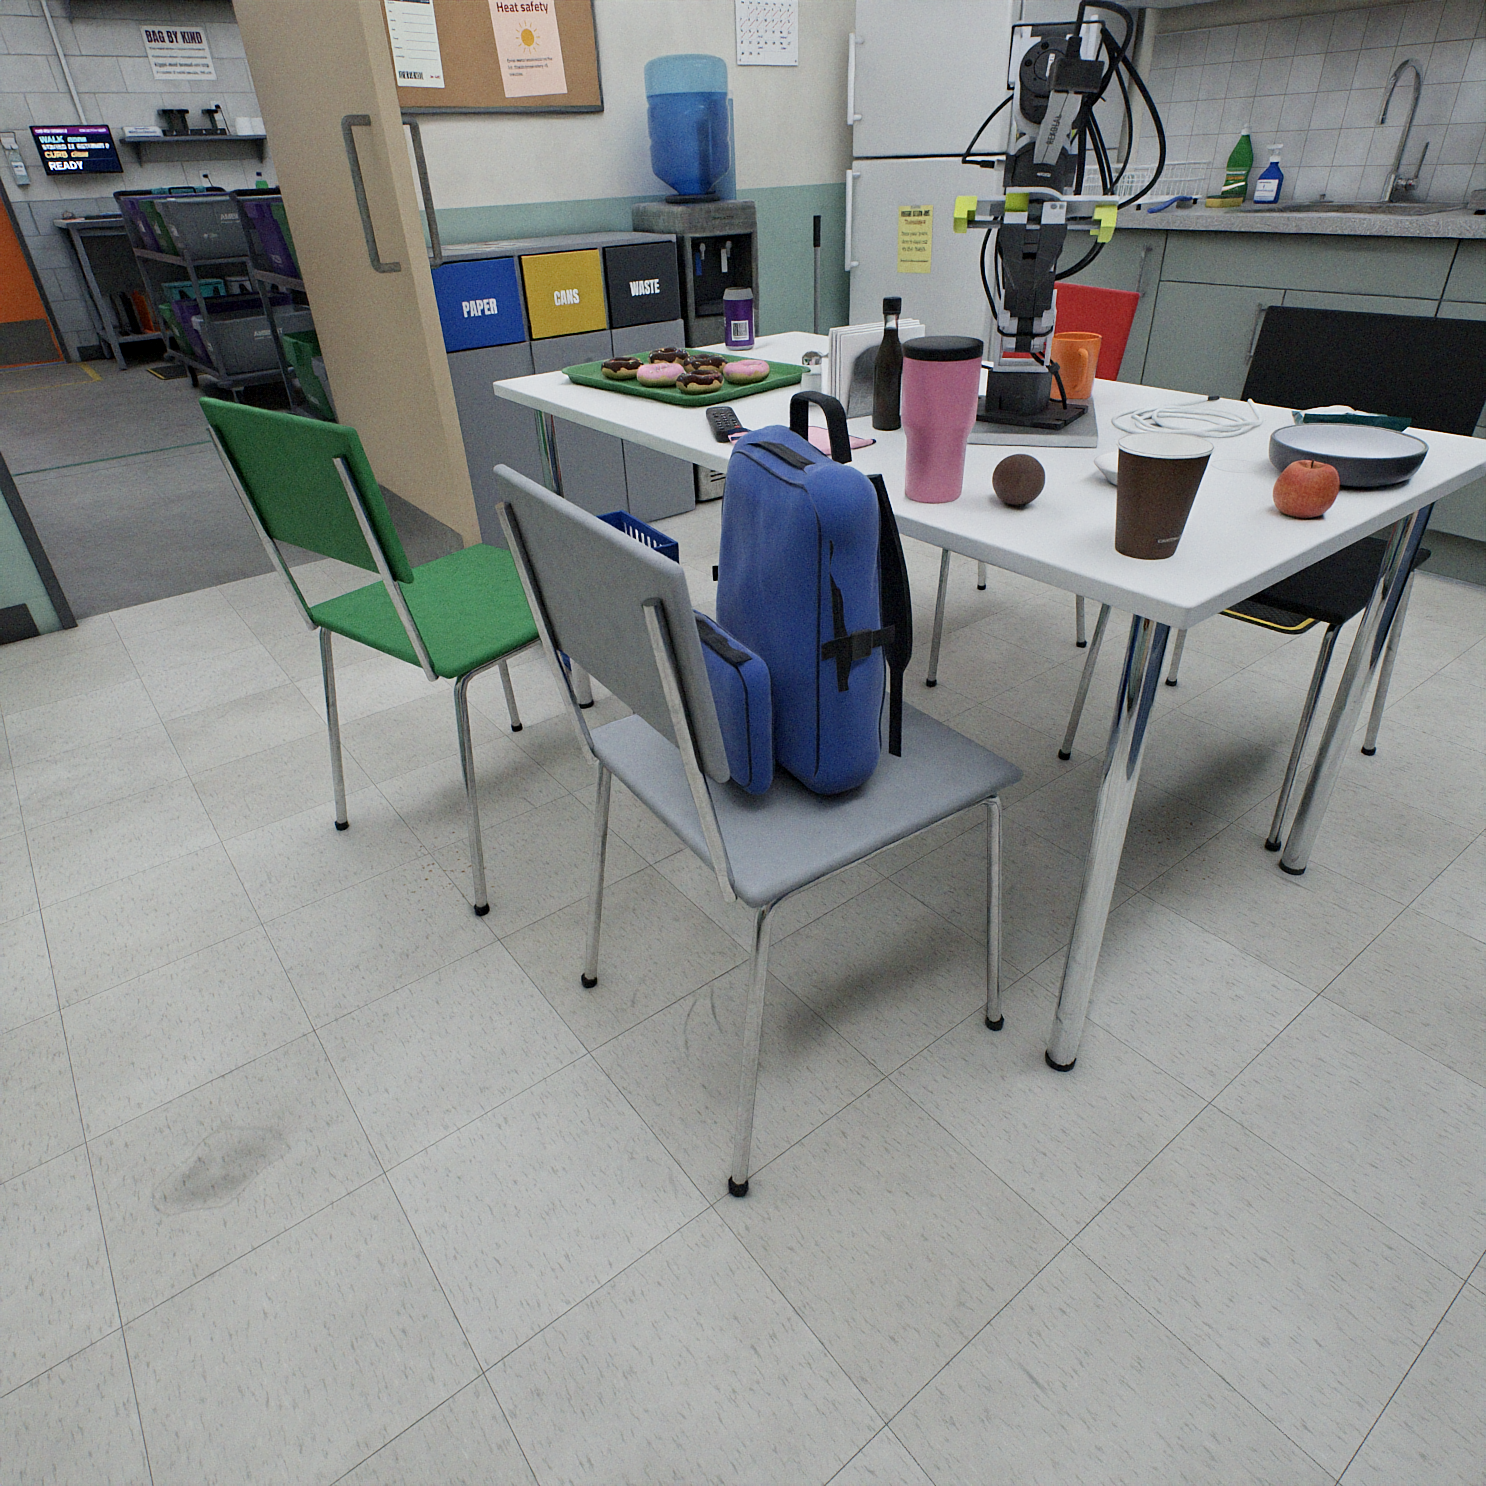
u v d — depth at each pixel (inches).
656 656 32.61
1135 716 40.26
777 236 145.84
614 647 38.25
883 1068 52.84
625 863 69.06
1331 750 60.13
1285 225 103.34
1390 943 59.52
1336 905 62.62
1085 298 84.49
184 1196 47.75
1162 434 38.29
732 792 44.96
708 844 37.93
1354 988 56.52
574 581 38.68
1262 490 45.13
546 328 113.46
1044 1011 55.88
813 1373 39.77
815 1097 51.38
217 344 195.15
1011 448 52.94
